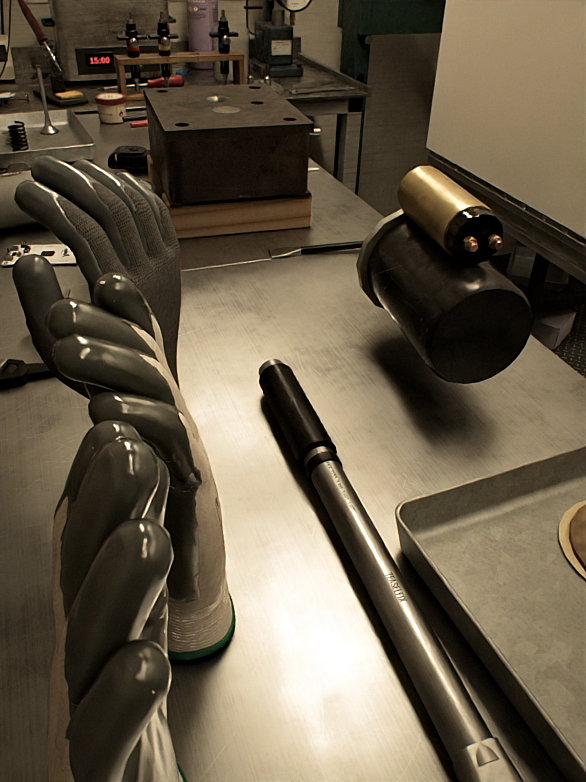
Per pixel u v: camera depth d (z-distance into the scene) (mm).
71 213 413
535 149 992
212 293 784
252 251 881
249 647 412
